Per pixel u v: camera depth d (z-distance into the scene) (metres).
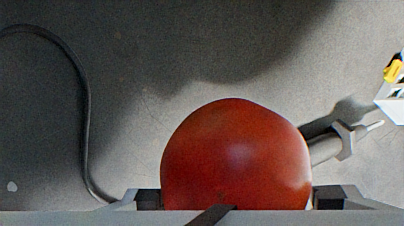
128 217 0.147
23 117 0.240
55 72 0.240
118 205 0.182
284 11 0.267
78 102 0.246
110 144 0.255
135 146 0.259
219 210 0.135
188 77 0.259
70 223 0.149
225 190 0.161
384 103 0.289
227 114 0.167
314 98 0.283
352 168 0.300
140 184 0.264
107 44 0.244
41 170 0.248
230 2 0.257
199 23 0.255
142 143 0.260
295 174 0.162
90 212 0.156
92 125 0.250
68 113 0.246
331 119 0.289
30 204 0.250
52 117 0.244
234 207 0.149
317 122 0.286
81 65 0.240
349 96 0.289
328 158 0.274
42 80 0.239
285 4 0.266
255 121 0.164
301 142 0.167
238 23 0.261
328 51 0.279
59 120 0.245
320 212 0.134
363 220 0.125
